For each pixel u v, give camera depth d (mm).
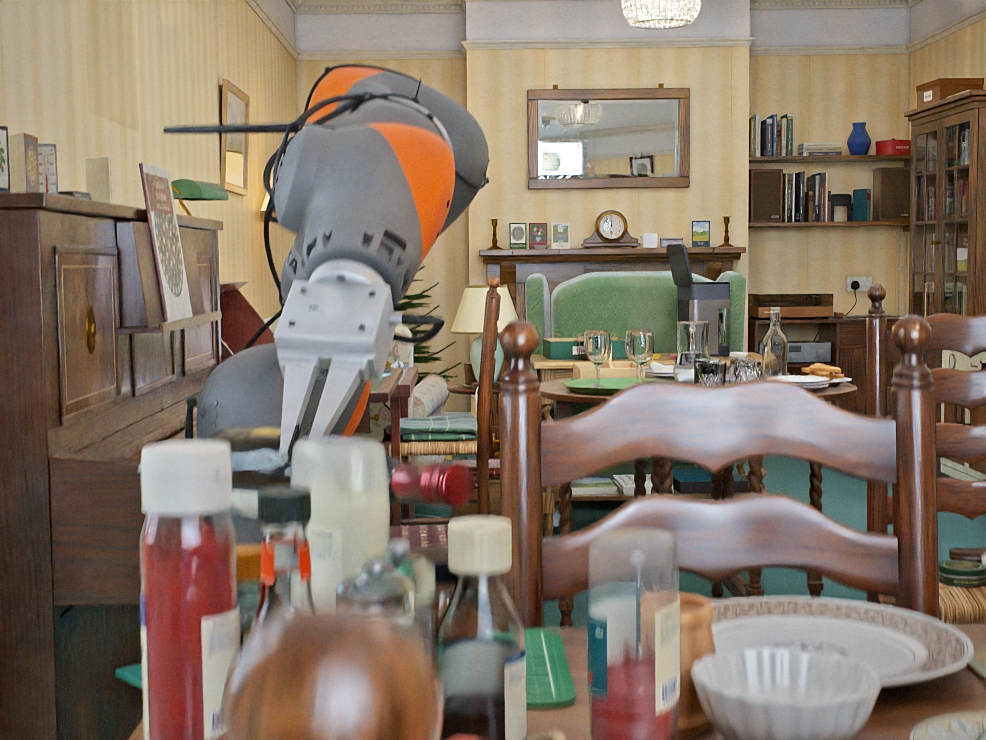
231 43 5926
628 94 7816
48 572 2068
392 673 226
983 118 6386
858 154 8089
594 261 7750
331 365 1136
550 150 7853
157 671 853
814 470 4252
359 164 1237
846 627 1243
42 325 2038
